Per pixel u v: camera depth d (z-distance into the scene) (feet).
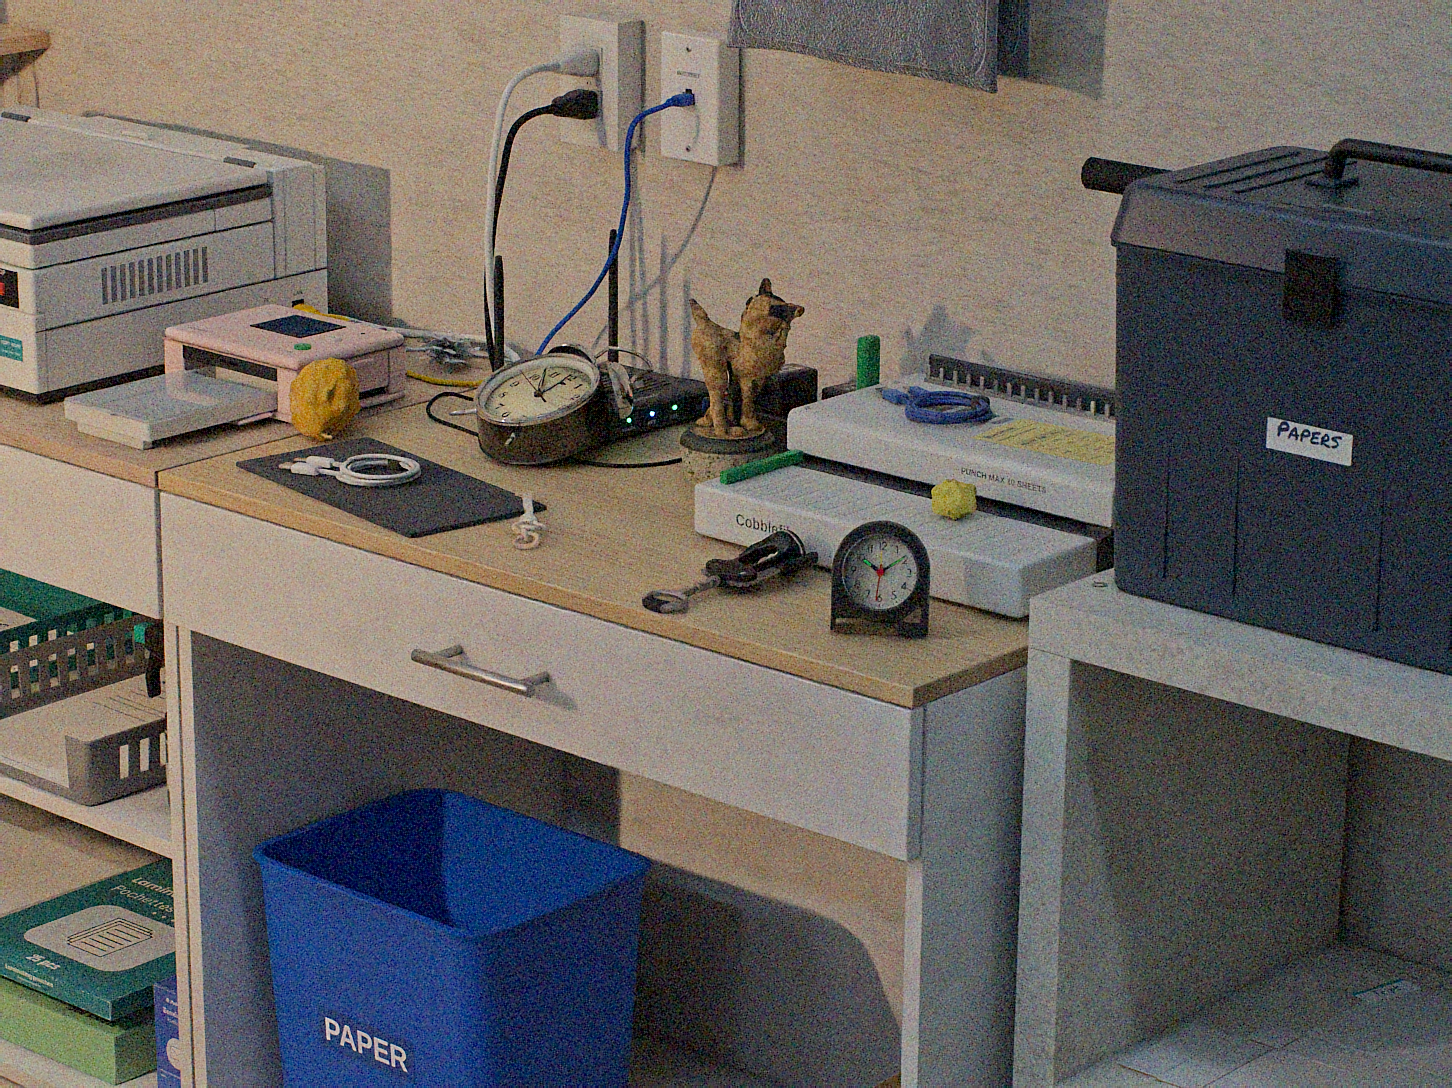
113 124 12.709
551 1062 11.053
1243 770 9.931
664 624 9.639
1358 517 8.795
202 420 11.141
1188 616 9.144
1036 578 9.613
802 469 10.373
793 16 10.665
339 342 11.433
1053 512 9.930
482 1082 10.872
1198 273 8.932
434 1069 10.936
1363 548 8.806
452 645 10.180
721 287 11.545
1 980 12.288
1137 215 9.011
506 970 10.799
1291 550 8.942
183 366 11.579
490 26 11.955
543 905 11.536
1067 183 10.604
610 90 11.527
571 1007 11.059
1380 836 10.373
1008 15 10.359
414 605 10.246
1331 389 8.761
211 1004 11.357
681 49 11.313
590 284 11.906
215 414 11.174
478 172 12.128
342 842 11.540
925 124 10.892
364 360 11.418
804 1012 11.864
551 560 10.079
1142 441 9.157
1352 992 10.121
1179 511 9.133
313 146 12.614
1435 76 9.754
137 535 10.970
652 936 12.242
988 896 9.546
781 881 11.809
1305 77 10.015
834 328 11.282
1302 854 10.243
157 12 12.991
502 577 9.995
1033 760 9.375
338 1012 11.163
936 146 10.882
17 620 13.177
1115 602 9.243
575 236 11.905
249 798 11.305
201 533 10.776
